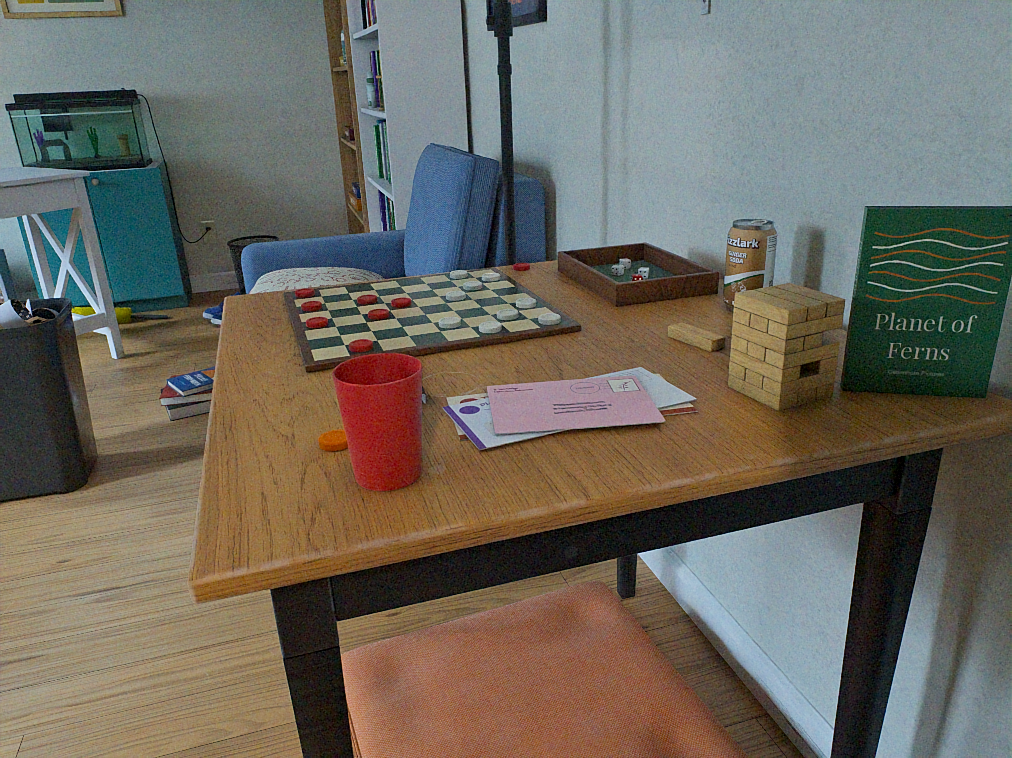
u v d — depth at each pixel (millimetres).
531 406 773
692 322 1027
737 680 1394
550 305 1094
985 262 720
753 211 1179
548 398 790
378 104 3199
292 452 710
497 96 2339
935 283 737
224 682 1435
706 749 1142
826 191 1019
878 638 872
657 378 836
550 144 1968
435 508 609
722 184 1249
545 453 690
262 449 718
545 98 1955
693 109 1300
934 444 712
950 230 717
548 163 2001
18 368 1962
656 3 1366
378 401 599
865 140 940
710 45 1226
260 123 3961
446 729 1165
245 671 1460
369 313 1063
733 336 794
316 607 629
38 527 1969
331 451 708
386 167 3177
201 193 3991
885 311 757
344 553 563
